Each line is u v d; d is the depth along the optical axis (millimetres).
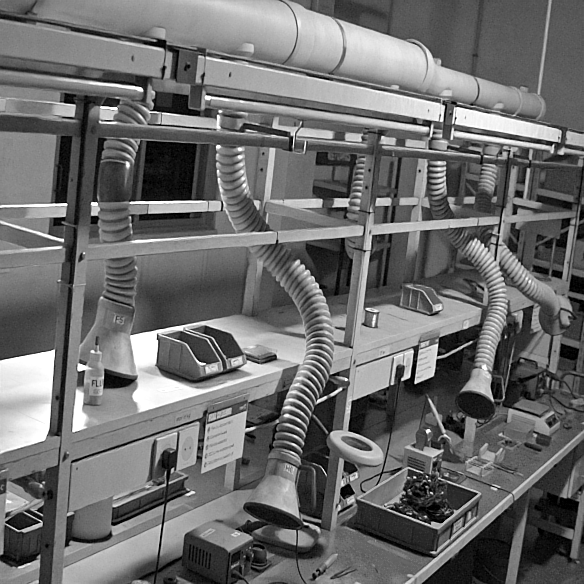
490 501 3923
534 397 5498
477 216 4549
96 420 2262
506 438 4725
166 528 3218
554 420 4990
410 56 3788
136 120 2502
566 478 5335
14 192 5706
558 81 8743
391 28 9530
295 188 7946
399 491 3798
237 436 2766
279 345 3206
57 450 2134
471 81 4459
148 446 2417
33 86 1625
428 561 3303
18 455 2028
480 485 4081
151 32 2476
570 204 8693
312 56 3158
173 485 3441
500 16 8978
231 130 2849
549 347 5875
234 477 3606
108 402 2395
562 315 4878
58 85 1671
